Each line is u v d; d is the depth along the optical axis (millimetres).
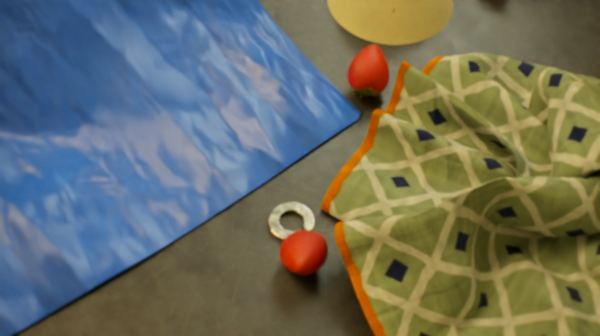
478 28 628
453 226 475
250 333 484
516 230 529
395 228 471
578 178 500
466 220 480
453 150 540
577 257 516
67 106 549
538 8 643
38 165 536
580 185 498
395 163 553
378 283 483
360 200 528
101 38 558
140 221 517
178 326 483
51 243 497
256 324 487
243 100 562
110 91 555
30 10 545
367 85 571
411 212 526
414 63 605
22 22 544
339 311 495
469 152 539
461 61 585
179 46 571
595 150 505
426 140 544
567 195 494
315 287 503
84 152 543
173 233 515
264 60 580
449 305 482
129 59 561
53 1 548
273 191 539
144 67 562
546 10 643
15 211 508
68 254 494
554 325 485
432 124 573
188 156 546
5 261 487
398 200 530
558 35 629
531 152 554
